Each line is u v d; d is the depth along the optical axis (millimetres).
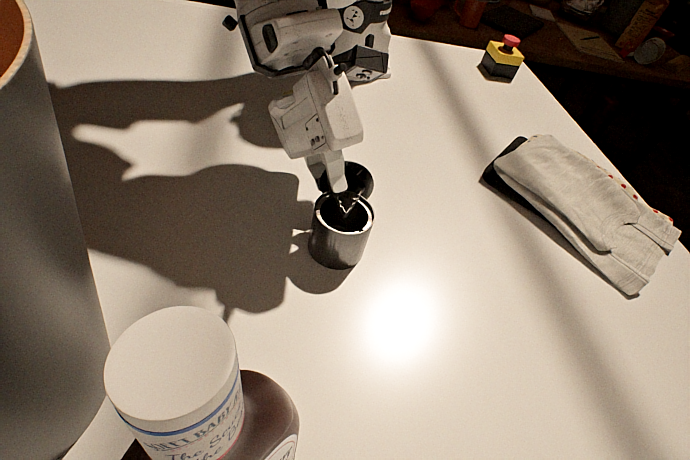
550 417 402
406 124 713
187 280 412
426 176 624
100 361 295
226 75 687
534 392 417
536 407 406
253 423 188
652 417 429
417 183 607
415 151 663
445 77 882
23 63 144
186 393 121
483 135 750
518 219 604
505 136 766
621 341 490
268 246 464
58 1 724
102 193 461
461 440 367
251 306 409
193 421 123
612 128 3114
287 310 415
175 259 425
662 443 411
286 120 482
